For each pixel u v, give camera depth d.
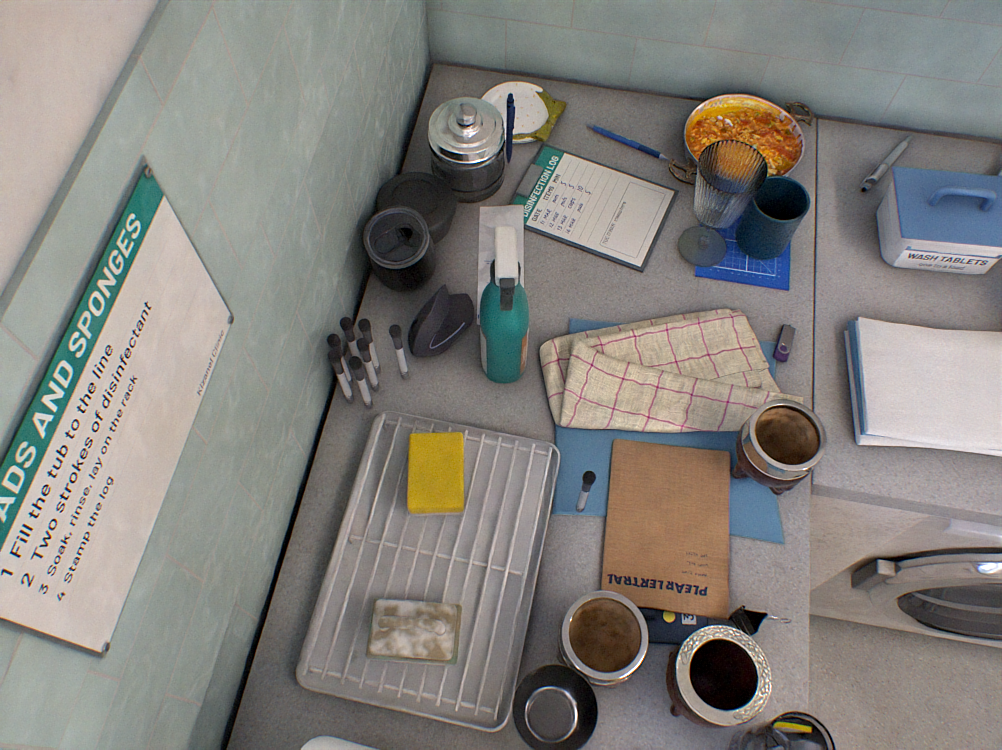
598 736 0.907
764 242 1.139
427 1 1.259
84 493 0.542
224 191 0.681
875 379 1.073
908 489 1.042
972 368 1.082
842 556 1.335
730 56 1.252
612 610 0.920
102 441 0.554
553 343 1.100
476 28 1.288
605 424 1.054
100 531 0.570
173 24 0.562
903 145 1.282
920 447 1.068
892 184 1.173
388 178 1.212
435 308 1.069
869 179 1.253
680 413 1.057
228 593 0.842
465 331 1.132
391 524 1.004
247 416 0.814
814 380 1.109
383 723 0.908
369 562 0.983
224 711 0.887
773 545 1.006
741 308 1.157
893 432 1.040
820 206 1.240
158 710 0.719
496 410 1.080
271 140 0.761
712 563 0.987
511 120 1.174
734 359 1.099
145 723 0.698
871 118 1.310
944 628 1.595
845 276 1.185
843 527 1.218
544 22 1.256
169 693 0.737
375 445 1.017
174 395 0.646
